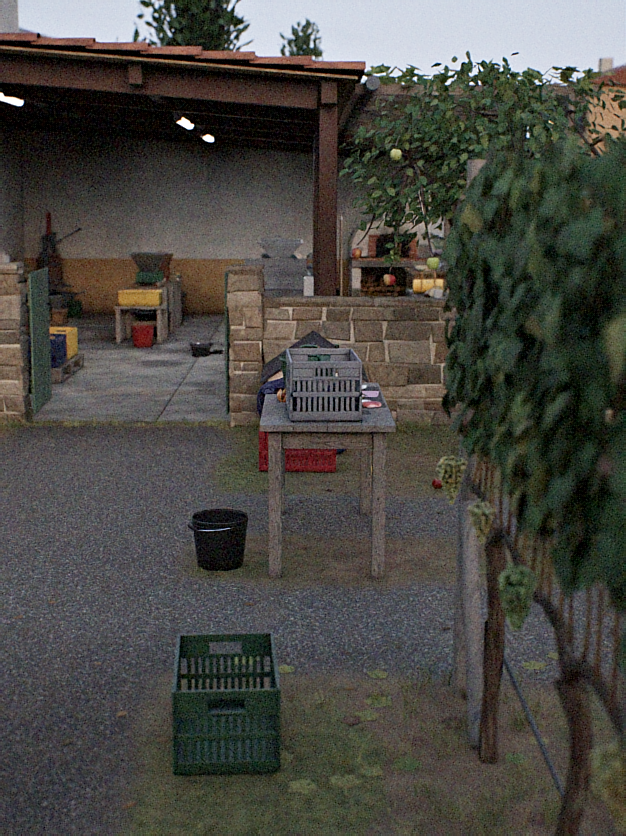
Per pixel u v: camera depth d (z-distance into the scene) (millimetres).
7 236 17411
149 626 5007
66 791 3605
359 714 4154
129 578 5640
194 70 9315
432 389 9405
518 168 3284
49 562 5880
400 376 9380
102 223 18355
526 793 3558
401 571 5767
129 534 6380
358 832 3380
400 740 3960
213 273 18499
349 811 3497
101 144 18146
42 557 5962
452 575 5709
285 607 5250
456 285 3873
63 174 18221
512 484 2687
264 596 5394
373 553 5631
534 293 2539
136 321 15241
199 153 18180
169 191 18277
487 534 3326
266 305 9278
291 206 18330
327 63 8855
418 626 5023
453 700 4280
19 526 6523
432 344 9357
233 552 5753
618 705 2284
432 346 9360
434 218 7507
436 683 4430
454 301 3746
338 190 18292
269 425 5481
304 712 4174
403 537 6349
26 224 18350
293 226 18383
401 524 6603
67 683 4412
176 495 7225
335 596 5399
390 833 3376
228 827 3404
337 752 3723
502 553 3644
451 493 3952
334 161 9354
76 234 18382
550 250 2641
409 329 9322
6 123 17156
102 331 16144
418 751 3881
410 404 9425
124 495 7218
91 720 4099
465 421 3350
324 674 4510
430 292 12516
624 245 1818
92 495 7214
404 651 4744
